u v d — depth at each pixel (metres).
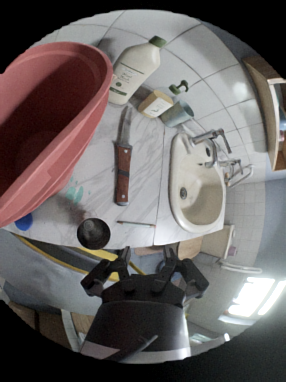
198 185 0.672
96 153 0.235
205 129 0.429
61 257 0.543
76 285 0.299
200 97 0.268
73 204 0.202
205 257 1.234
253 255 0.667
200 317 0.706
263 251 0.570
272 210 0.624
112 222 0.242
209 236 1.147
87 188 0.220
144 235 0.282
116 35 0.076
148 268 1.260
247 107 0.207
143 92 0.284
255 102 0.162
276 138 0.150
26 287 0.151
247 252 0.756
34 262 0.228
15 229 0.120
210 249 1.074
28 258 0.217
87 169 0.223
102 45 0.105
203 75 0.177
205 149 0.485
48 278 0.241
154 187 0.310
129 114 0.274
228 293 0.667
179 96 0.292
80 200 0.210
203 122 0.389
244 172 0.744
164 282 0.083
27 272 0.191
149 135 0.316
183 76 0.205
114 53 0.142
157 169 0.320
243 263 0.737
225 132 0.398
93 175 0.229
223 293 0.727
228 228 0.963
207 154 0.483
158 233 0.306
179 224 0.345
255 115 0.214
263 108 0.152
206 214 0.601
